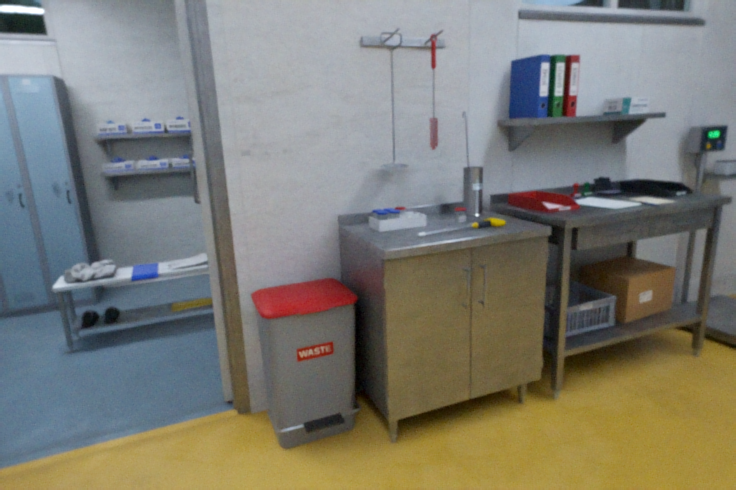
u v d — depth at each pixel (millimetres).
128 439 2196
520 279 2091
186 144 4400
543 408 2297
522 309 2132
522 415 2248
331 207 2313
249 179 2137
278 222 2228
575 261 3005
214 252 2259
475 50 2433
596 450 2001
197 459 2041
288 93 2125
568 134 2773
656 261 3290
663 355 2760
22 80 3453
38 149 3571
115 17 4001
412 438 2114
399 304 1881
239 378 2312
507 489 1808
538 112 2374
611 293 2630
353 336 2075
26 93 3477
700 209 2469
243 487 1871
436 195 2523
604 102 2763
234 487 1873
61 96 3699
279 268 2276
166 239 4505
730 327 2880
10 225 3604
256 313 2124
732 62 3158
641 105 2702
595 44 2711
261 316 1909
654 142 3047
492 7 2419
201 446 2122
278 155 2164
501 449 2024
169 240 4517
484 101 2515
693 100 3099
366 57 2225
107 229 4300
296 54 2104
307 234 2295
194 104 2096
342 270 2311
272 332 1921
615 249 3117
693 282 3461
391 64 2178
